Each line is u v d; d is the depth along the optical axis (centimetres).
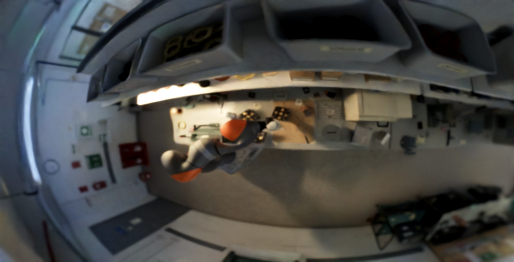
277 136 123.9
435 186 122.5
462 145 56.2
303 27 28.5
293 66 38.2
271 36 24.7
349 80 63.3
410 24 13.7
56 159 116.1
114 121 245.4
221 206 255.8
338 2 21.2
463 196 68.2
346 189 187.2
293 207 214.6
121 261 77.5
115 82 55.4
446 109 51.6
